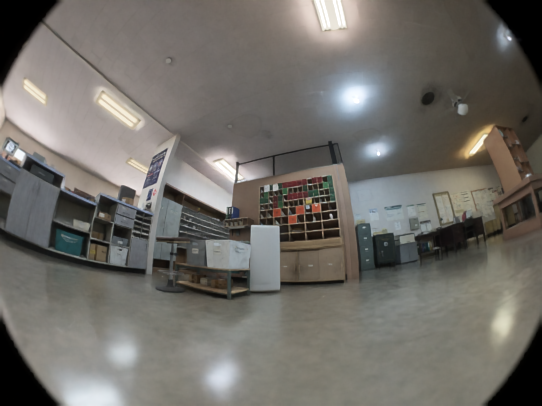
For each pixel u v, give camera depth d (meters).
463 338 0.162
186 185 4.366
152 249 2.404
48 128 1.394
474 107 1.454
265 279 1.918
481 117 1.534
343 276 2.299
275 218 3.139
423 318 0.460
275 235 2.139
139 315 0.594
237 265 1.680
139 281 1.474
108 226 1.855
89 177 4.089
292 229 2.959
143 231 2.504
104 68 1.216
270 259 2.016
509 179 0.753
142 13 0.717
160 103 2.382
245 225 3.422
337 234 2.852
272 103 2.707
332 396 0.202
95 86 1.423
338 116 2.914
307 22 1.282
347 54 1.665
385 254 3.827
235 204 4.037
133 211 2.143
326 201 2.880
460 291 0.507
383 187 5.010
